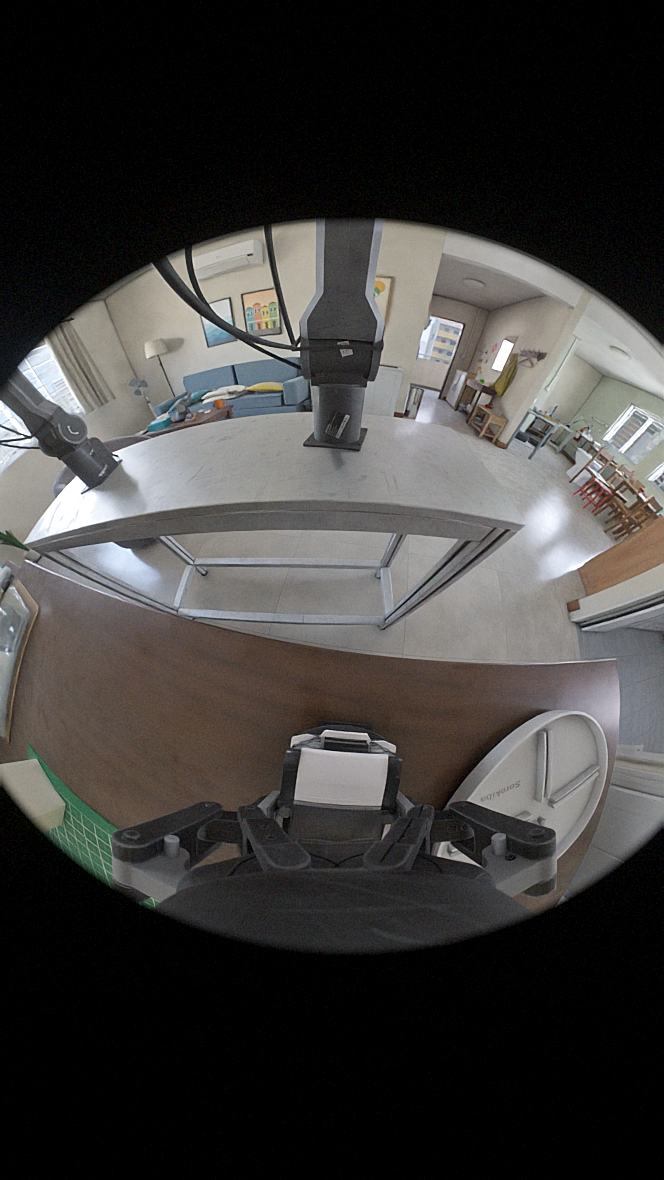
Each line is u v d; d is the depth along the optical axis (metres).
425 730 0.125
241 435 0.246
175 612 0.709
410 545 1.116
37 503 0.750
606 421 1.602
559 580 1.117
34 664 0.087
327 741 0.091
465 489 0.208
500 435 2.009
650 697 0.651
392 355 1.305
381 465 0.213
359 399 0.172
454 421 2.429
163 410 1.346
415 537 1.146
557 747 0.100
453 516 0.195
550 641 0.907
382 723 0.127
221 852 0.055
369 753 0.094
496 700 0.135
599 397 1.451
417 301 0.626
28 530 0.724
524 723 0.118
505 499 0.211
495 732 0.122
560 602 1.034
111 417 1.189
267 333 1.035
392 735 0.123
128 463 0.227
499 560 1.131
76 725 0.079
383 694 0.137
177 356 1.049
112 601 0.146
